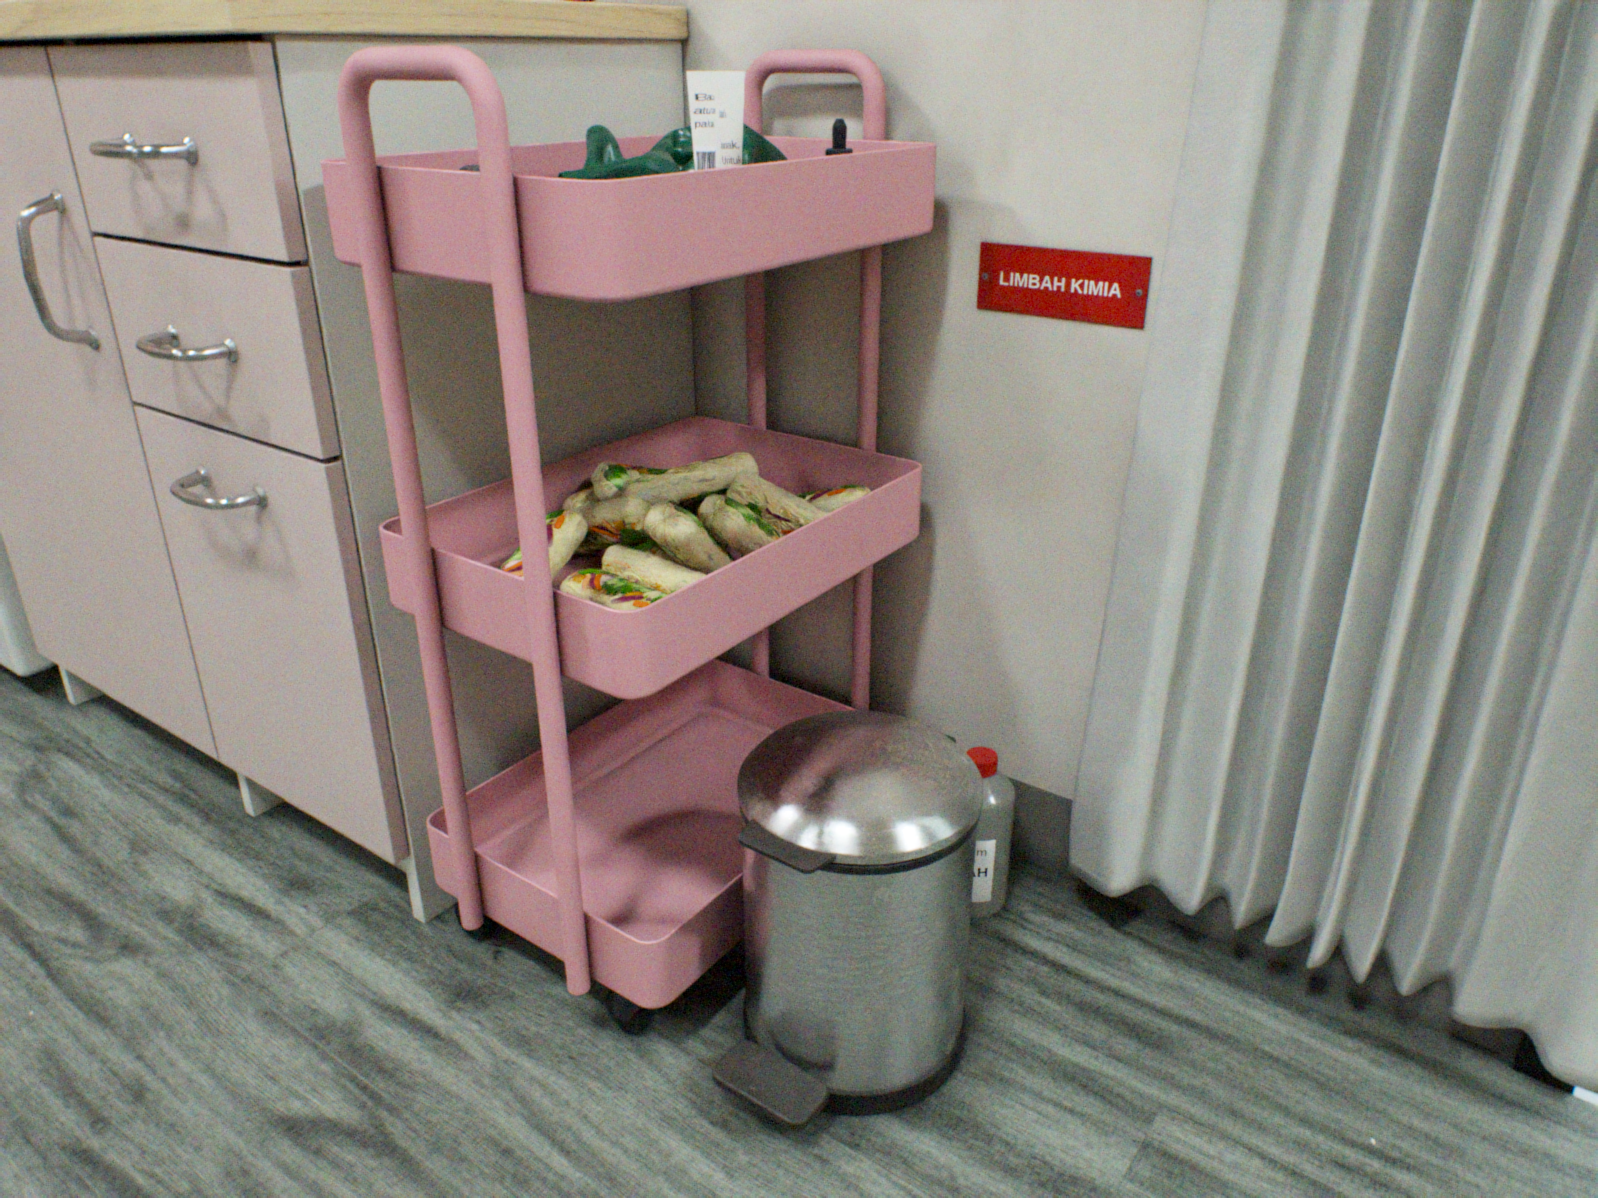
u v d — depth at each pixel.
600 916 1.087
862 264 1.099
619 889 1.122
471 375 1.067
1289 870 1.021
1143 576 0.993
